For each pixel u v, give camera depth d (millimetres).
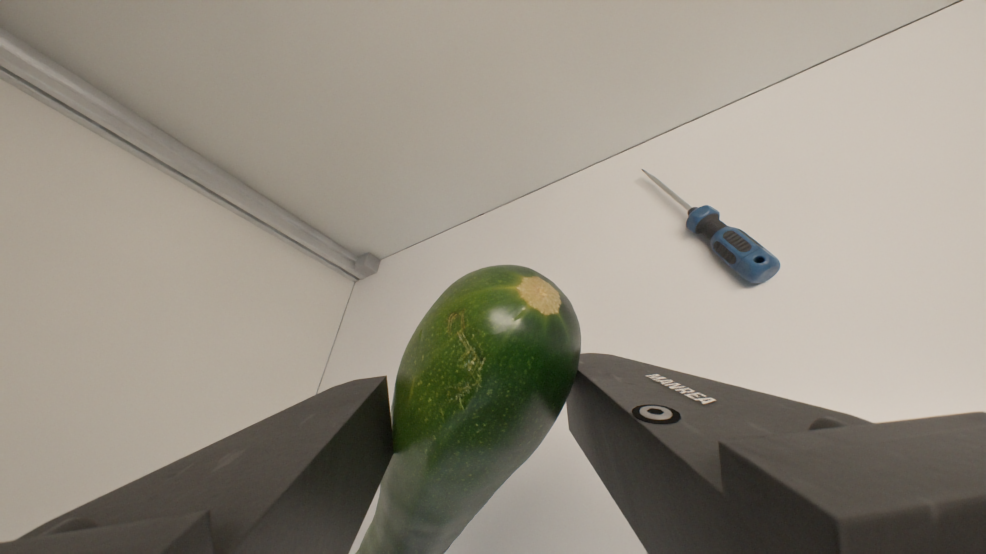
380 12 372
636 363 94
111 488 401
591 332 382
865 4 345
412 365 87
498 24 376
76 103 440
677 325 334
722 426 55
